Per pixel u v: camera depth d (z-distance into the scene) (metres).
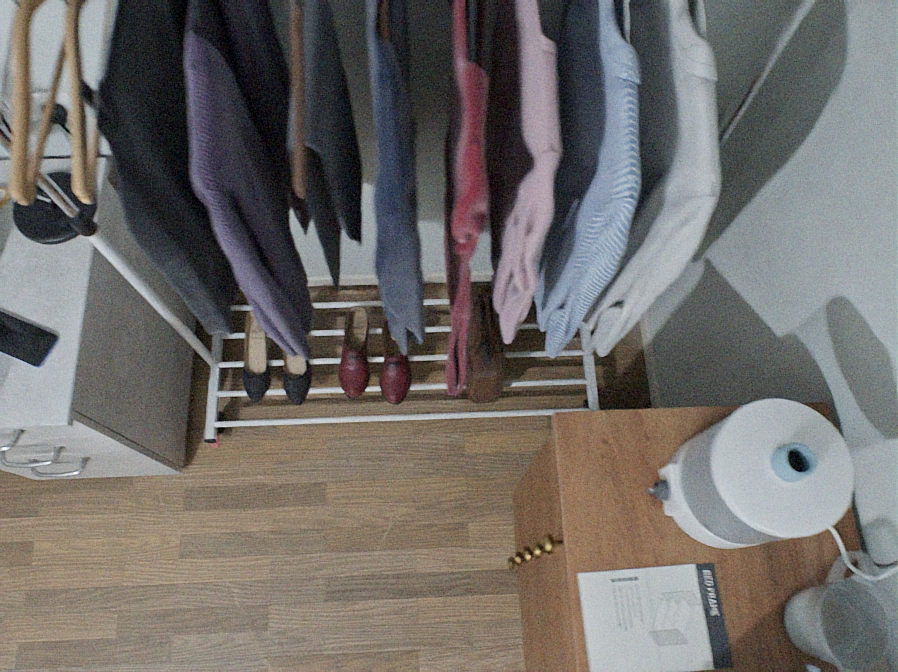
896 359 1.065
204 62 0.830
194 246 1.027
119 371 1.666
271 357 2.228
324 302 2.296
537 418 2.181
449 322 2.282
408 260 0.958
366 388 2.070
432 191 1.833
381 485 2.101
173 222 0.959
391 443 2.145
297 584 2.002
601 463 1.175
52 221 1.526
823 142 1.239
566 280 1.193
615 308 1.304
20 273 1.505
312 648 1.947
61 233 1.519
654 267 1.029
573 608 1.098
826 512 0.917
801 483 0.923
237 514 2.064
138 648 1.937
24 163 0.847
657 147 1.005
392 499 2.088
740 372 1.599
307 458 2.123
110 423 1.610
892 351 1.074
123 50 0.838
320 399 2.186
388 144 0.851
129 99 0.853
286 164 1.276
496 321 1.947
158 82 0.935
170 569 2.008
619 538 1.135
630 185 0.864
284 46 1.337
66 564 2.006
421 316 1.173
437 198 1.865
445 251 1.706
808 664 1.068
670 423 1.201
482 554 2.041
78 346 1.454
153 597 1.982
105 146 1.598
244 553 2.027
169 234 0.954
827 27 1.216
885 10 1.064
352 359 2.043
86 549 2.021
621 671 1.067
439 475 2.115
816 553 1.134
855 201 1.153
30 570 1.999
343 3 1.247
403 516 2.072
